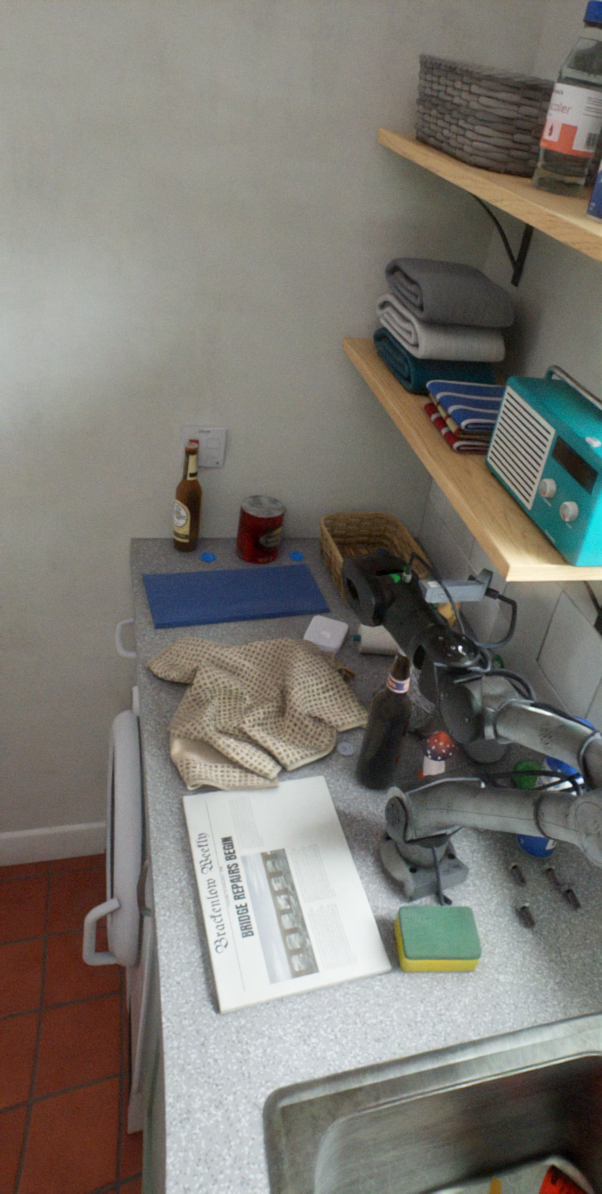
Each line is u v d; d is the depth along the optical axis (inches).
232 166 53.74
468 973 38.94
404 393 52.98
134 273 55.24
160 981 35.96
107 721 73.45
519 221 57.52
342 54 52.40
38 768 73.79
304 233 57.20
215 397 61.23
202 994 35.82
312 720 50.12
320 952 38.12
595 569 38.18
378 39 52.58
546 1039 36.87
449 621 54.22
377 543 69.76
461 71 43.85
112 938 56.42
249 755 46.57
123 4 47.77
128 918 54.79
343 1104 33.15
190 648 53.60
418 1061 34.98
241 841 42.45
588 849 30.10
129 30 48.46
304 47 51.57
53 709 71.07
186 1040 34.15
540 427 39.47
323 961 37.78
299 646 54.13
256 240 56.49
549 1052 36.42
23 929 72.88
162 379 59.38
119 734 60.15
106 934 73.83
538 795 34.21
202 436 62.10
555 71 53.54
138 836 55.11
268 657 54.17
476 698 36.58
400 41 53.01
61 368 56.94
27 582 64.31
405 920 39.29
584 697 48.98
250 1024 35.13
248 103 52.20
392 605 42.27
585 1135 38.57
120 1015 68.36
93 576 65.76
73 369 57.21
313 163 55.12
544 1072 36.26
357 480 68.57
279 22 50.50
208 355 59.49
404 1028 36.19
